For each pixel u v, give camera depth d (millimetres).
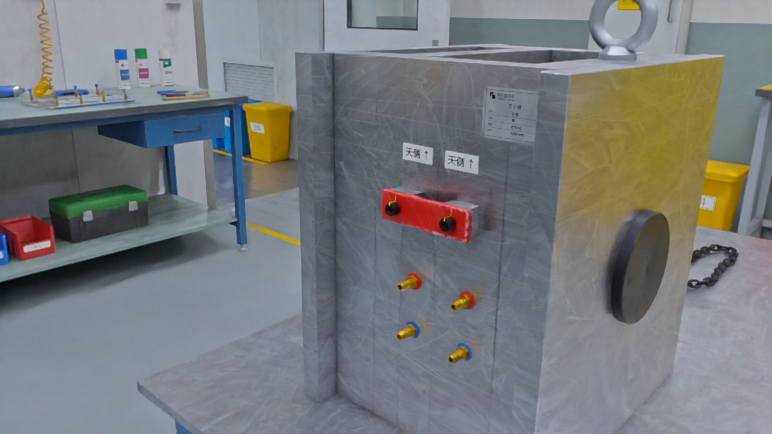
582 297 778
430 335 900
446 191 825
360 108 897
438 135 814
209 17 6081
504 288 796
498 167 764
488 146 767
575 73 644
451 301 860
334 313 1030
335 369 1061
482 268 813
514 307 792
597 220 762
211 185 4067
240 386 1091
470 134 781
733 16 3505
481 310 828
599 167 734
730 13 3511
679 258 1038
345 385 1055
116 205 3096
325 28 4458
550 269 700
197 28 3767
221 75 6148
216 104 3105
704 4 3588
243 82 5970
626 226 835
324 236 976
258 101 5693
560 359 769
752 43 3471
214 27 6061
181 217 3382
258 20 5604
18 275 2648
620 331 904
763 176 3522
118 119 2798
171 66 3520
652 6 803
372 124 888
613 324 877
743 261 1687
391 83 849
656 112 827
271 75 5679
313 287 991
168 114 2966
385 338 964
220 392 1073
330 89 921
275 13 5433
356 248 965
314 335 1016
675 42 3574
